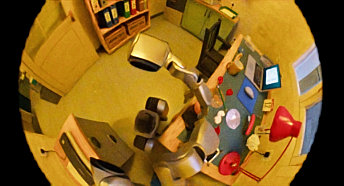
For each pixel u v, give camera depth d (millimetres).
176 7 1476
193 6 1219
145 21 1588
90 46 1075
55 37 429
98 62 1375
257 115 547
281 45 665
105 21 925
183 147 174
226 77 616
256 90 618
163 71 1429
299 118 180
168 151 1072
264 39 1014
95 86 1234
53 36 389
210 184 520
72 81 1103
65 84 976
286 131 121
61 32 479
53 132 762
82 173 238
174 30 1784
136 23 1377
